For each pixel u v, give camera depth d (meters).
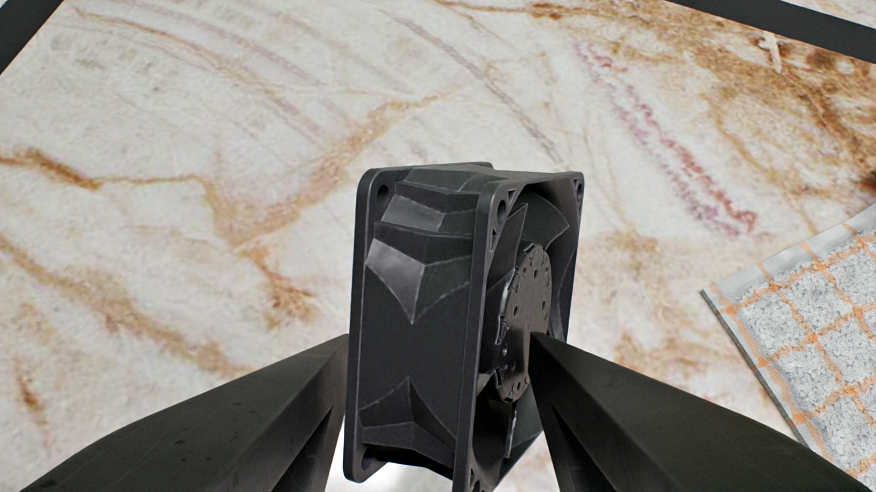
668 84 0.336
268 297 0.276
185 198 0.295
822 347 0.273
